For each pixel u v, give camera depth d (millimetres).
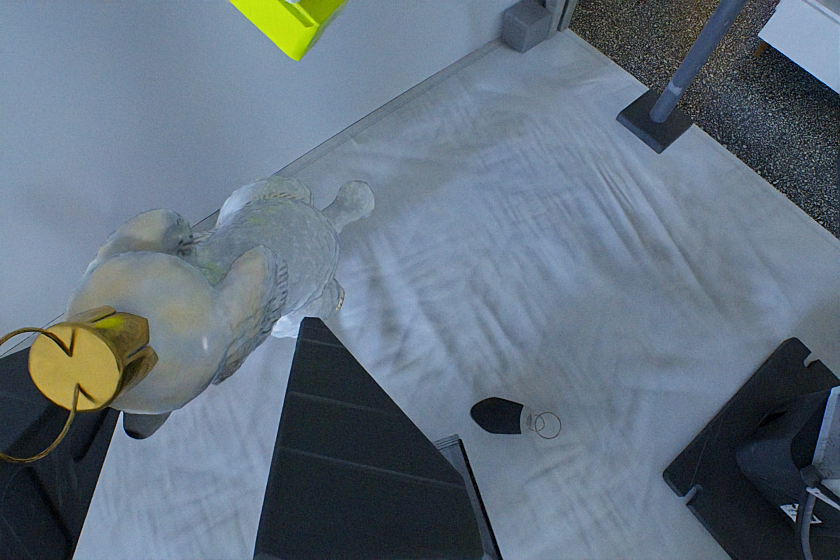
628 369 380
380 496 58
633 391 373
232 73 324
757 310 407
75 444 70
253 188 117
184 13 270
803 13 1471
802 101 1631
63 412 65
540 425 359
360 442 67
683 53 1690
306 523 52
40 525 62
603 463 350
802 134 1566
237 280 68
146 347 56
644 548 328
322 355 89
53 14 224
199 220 410
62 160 282
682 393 374
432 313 390
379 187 436
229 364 73
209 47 298
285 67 353
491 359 377
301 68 365
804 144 1548
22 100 242
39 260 321
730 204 450
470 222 426
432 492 60
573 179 451
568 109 487
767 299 411
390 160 448
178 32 276
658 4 1796
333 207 126
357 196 125
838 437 291
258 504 327
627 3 1786
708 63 1677
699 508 331
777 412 350
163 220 75
